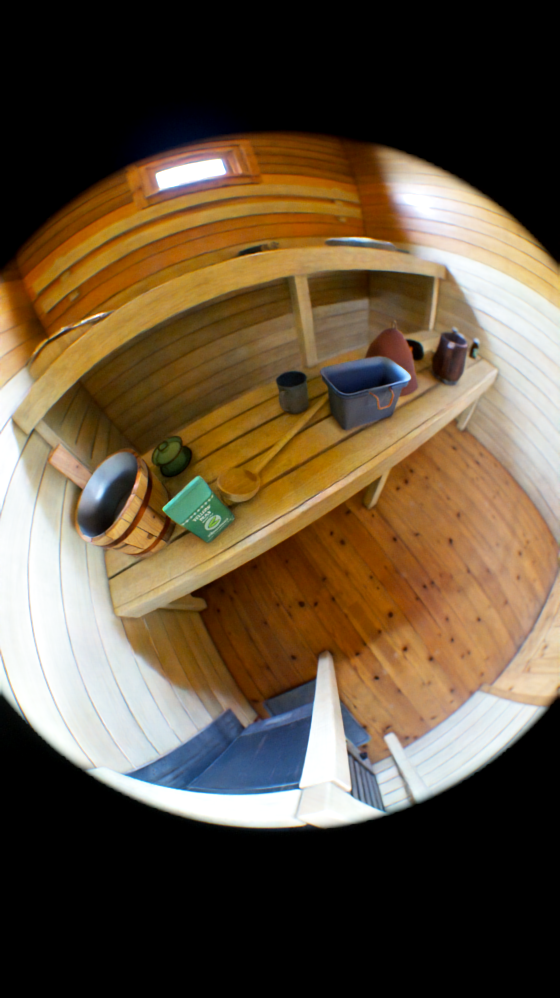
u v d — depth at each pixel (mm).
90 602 335
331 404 552
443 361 543
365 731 393
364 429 552
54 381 291
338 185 324
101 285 429
